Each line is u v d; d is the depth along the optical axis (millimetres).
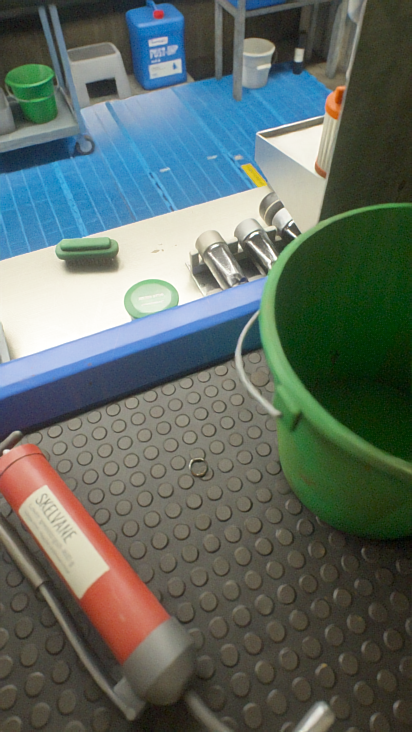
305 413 310
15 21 2515
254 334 635
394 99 460
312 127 660
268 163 634
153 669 383
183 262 826
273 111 2656
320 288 466
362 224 430
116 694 401
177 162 2402
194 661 404
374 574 476
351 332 540
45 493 472
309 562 484
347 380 602
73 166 2387
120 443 564
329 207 542
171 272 812
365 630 448
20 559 462
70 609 463
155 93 2803
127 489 532
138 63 2746
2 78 2691
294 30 3146
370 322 530
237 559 487
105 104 2737
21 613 462
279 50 3129
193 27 2885
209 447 559
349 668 431
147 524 509
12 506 481
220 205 914
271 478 536
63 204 2211
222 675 430
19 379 566
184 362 615
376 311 517
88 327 746
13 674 433
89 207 2203
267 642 444
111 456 555
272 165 626
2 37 2546
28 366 576
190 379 614
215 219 890
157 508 519
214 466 545
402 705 415
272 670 431
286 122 2587
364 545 492
